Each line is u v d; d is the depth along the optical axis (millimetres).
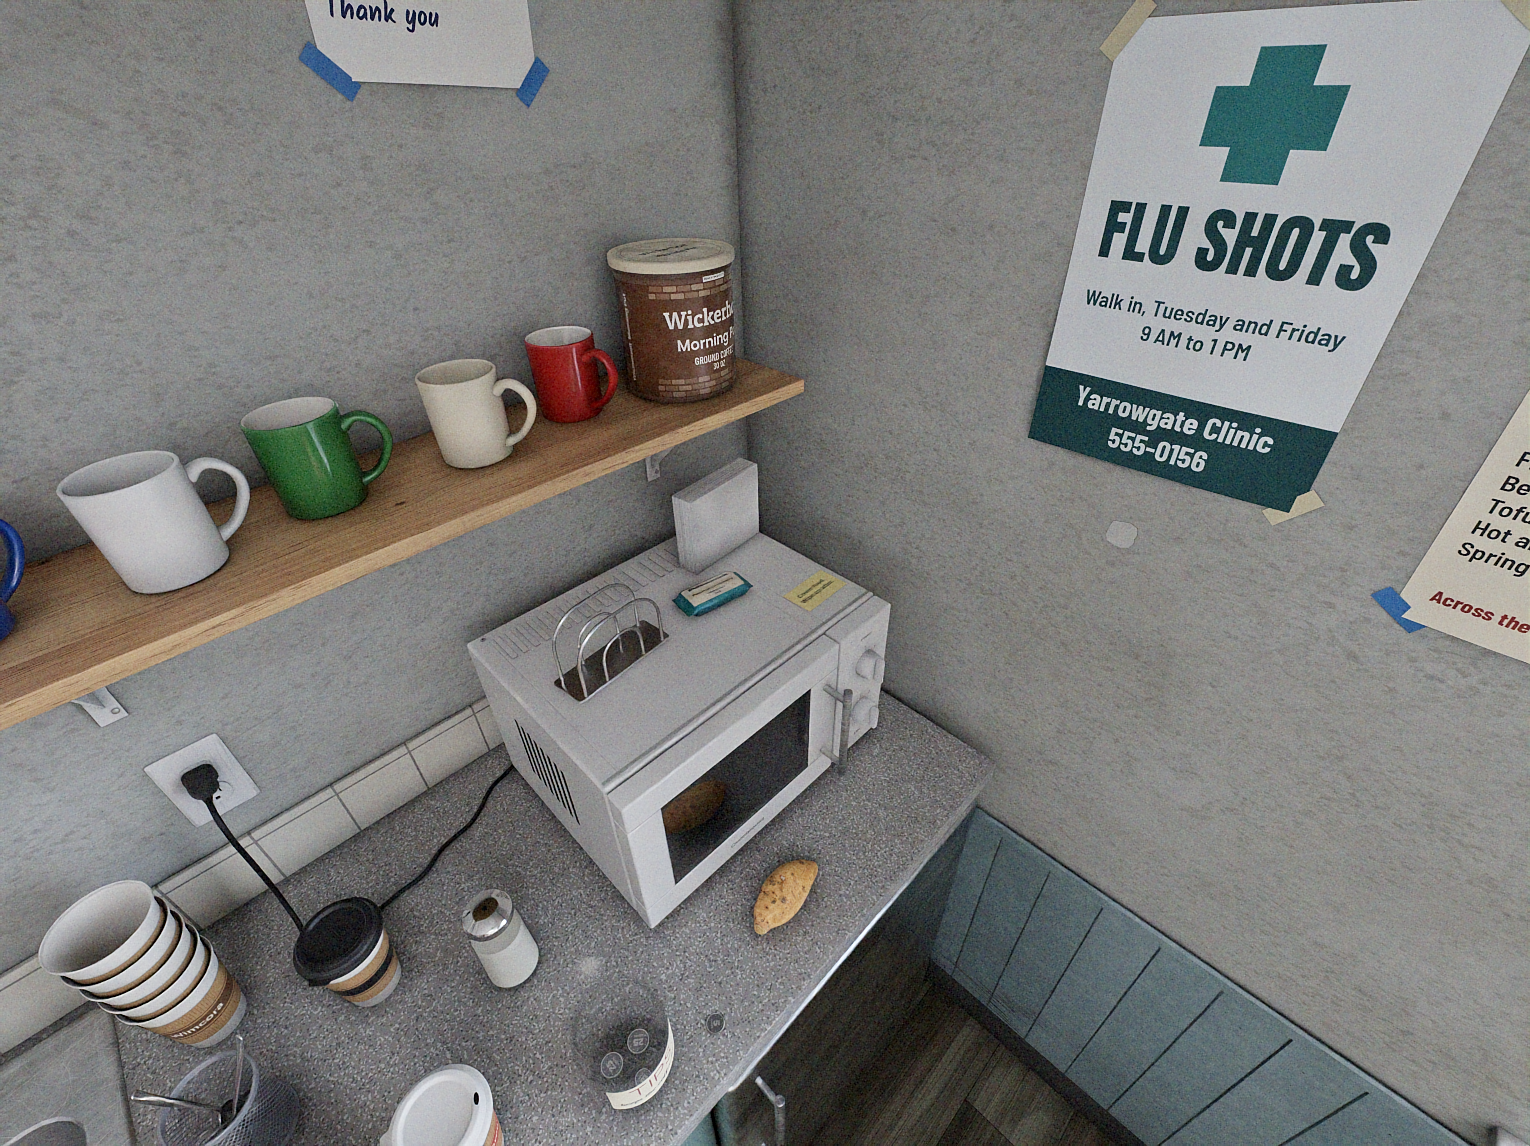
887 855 907
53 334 538
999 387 813
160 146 538
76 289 537
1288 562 669
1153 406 691
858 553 1126
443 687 958
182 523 529
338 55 593
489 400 683
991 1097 1409
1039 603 908
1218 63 542
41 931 708
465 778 1018
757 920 807
